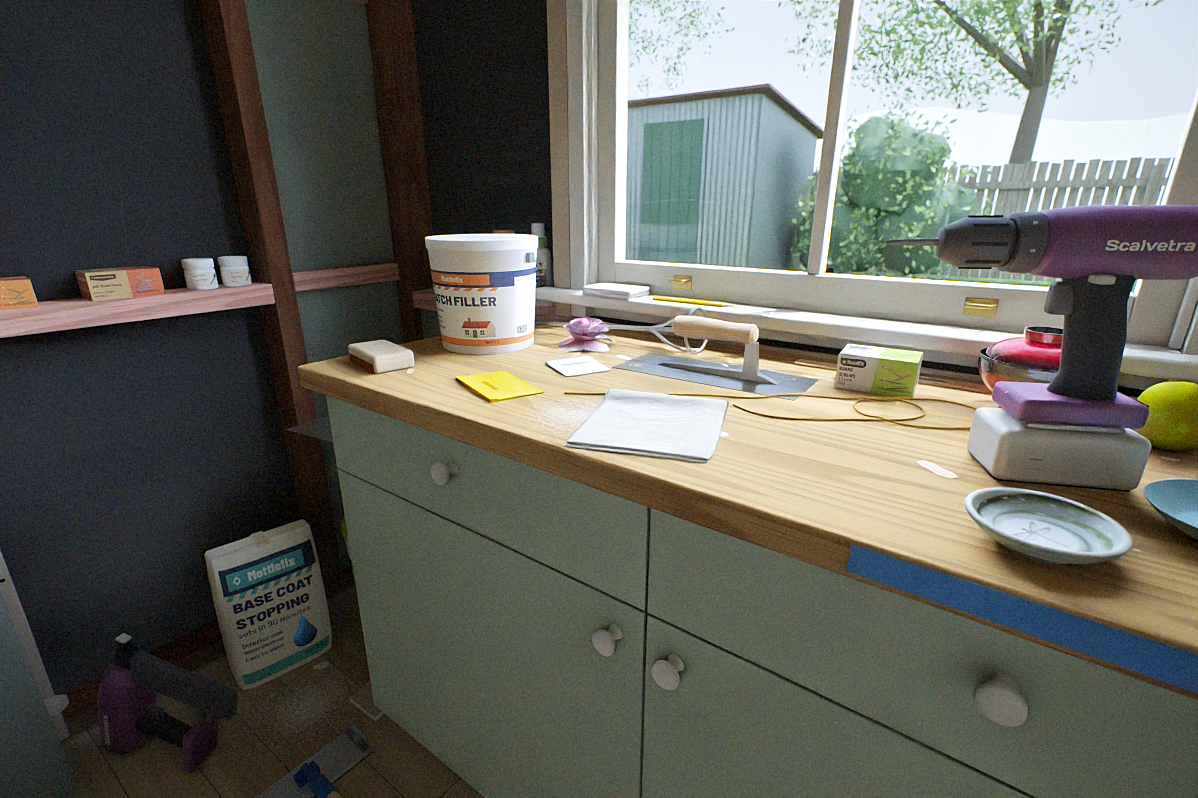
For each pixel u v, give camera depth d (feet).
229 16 3.926
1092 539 1.407
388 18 4.604
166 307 3.955
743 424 2.221
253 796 3.608
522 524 2.418
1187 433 1.881
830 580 1.650
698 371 2.894
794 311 3.225
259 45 4.133
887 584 1.441
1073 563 1.316
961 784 1.578
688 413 2.298
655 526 1.987
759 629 1.839
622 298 3.660
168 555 4.529
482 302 3.124
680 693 2.121
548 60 3.721
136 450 4.230
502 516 2.485
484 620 2.778
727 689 1.982
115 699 3.645
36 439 3.794
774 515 1.586
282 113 4.324
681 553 1.949
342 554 5.454
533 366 3.006
